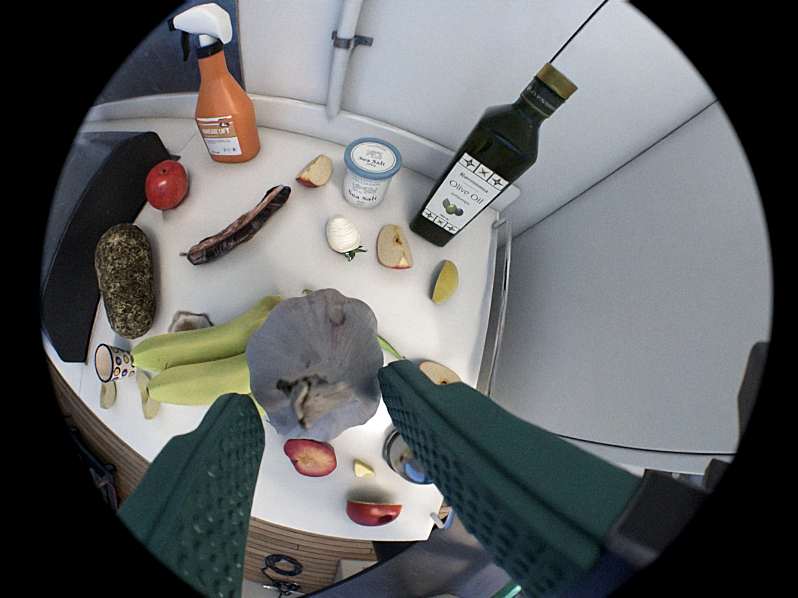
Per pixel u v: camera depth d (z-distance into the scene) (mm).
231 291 247
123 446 456
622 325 201
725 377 56
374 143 272
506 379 381
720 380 61
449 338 325
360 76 233
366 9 130
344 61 190
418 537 225
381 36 169
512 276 471
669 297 143
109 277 116
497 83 204
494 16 116
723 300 75
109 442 396
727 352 61
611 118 171
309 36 164
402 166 380
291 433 62
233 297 246
